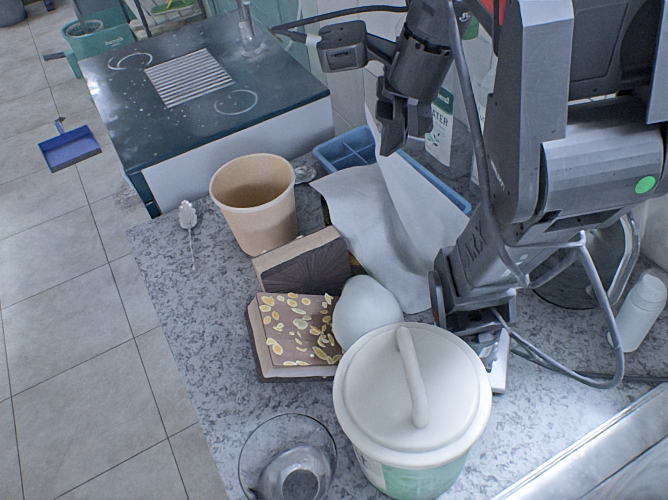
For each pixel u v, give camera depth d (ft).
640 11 0.801
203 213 2.697
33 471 4.765
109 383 5.296
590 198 0.862
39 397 5.276
